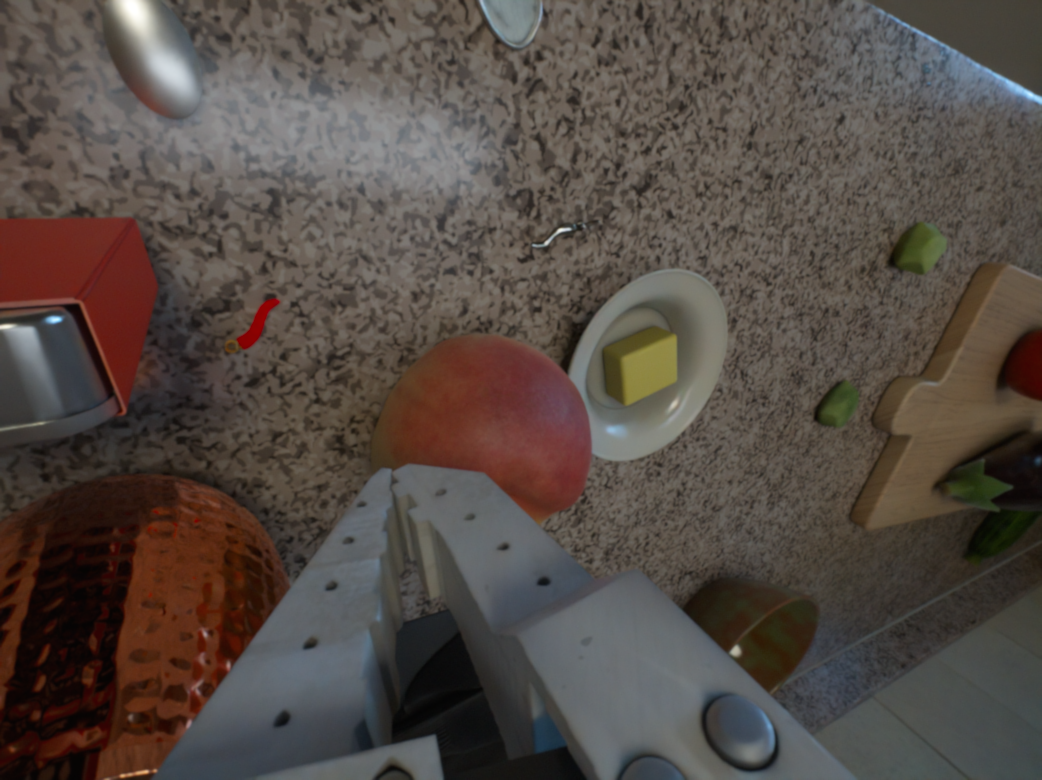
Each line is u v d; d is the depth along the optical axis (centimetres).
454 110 18.5
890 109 29.4
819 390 37.9
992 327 43.7
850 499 48.3
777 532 43.9
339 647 6.8
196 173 15.7
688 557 38.5
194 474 19.2
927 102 30.7
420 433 16.6
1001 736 59.2
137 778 9.1
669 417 28.1
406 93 17.5
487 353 17.7
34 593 11.4
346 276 19.0
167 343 17.1
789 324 33.0
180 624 11.8
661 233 25.1
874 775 52.8
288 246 17.7
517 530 8.6
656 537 35.4
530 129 20.0
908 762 54.6
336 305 19.2
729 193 26.2
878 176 31.3
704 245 26.8
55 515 13.5
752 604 36.7
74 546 12.5
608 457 26.5
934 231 34.0
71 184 14.5
